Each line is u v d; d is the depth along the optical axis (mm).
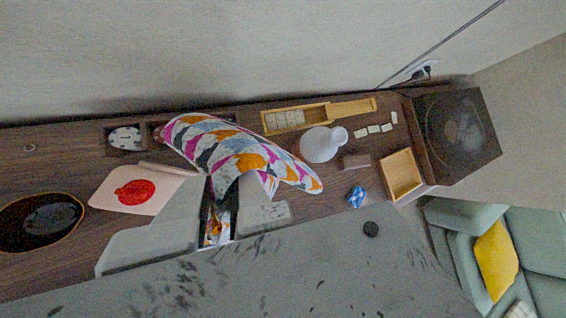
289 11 262
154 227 56
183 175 346
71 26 202
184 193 76
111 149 339
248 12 245
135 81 320
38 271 305
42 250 311
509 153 931
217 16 239
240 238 64
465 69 875
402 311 52
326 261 58
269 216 70
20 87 266
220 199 82
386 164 690
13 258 297
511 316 1289
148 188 296
